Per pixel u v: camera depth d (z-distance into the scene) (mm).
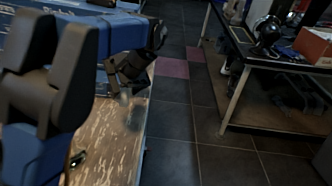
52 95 230
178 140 1790
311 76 2662
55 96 227
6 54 243
